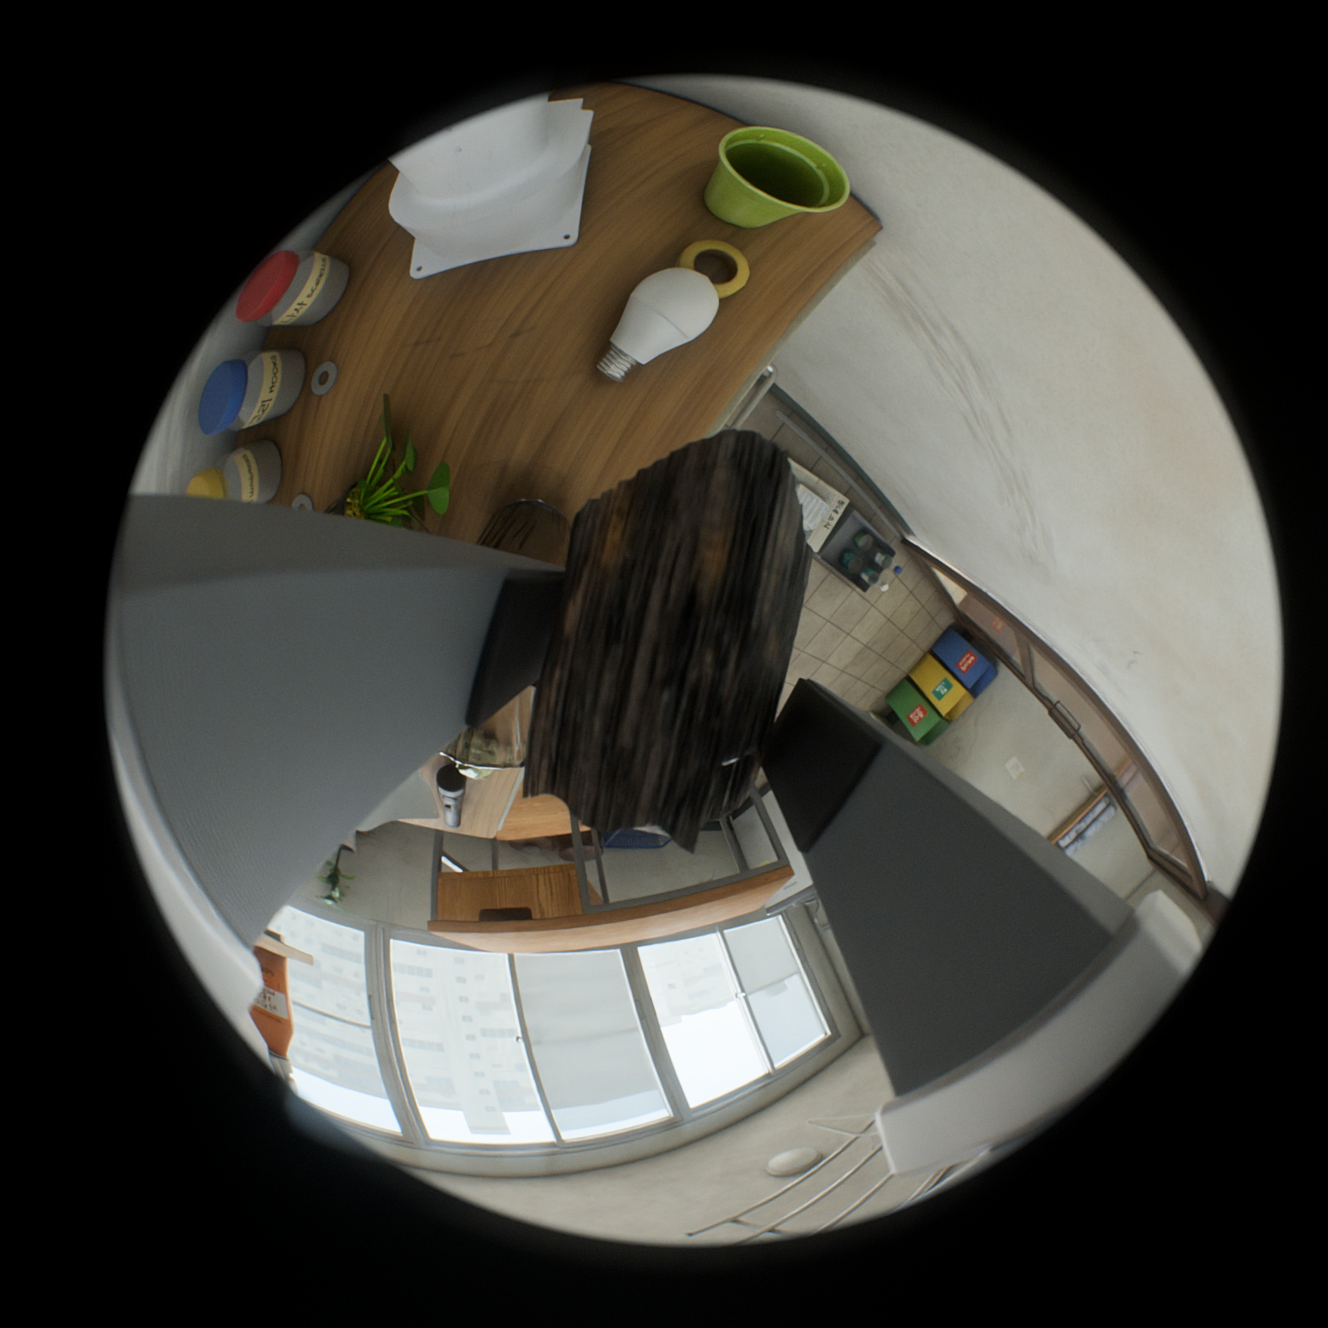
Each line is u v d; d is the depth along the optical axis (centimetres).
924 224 9.3
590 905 76.0
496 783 46.9
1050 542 45.5
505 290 13.7
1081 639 59.6
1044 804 137.0
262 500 12.5
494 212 5.8
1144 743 44.8
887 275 20.6
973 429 39.5
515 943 78.0
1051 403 19.6
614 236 12.7
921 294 20.3
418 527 23.3
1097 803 96.5
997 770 171.9
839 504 116.4
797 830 5.0
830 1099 76.5
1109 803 90.8
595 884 184.2
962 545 95.6
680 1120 74.0
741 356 22.1
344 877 89.5
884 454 81.5
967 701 202.4
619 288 16.2
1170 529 12.1
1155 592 20.9
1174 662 21.3
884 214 10.8
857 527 136.2
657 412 23.9
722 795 6.5
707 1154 46.2
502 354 17.3
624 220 11.7
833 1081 97.1
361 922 85.8
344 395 13.3
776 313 19.7
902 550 151.3
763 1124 68.6
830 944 217.9
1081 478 24.6
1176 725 24.8
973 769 186.4
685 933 190.7
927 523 107.2
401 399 16.2
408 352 13.9
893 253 16.2
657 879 210.1
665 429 25.0
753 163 6.7
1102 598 38.6
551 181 5.2
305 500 16.4
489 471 22.9
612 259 14.2
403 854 127.2
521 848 165.6
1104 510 24.0
